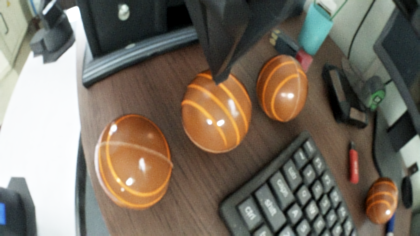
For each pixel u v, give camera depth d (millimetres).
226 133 118
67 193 202
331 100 231
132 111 164
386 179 116
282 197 125
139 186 85
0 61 233
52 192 187
